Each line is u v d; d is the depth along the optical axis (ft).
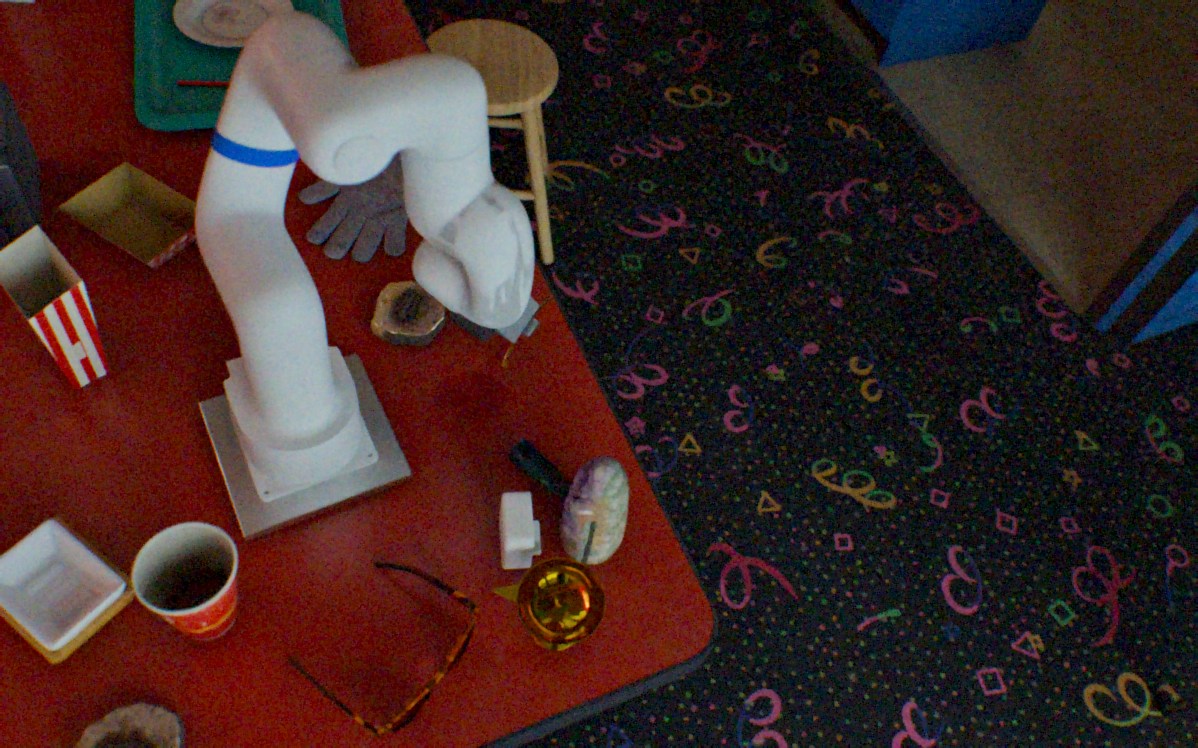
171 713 2.941
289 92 2.516
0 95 3.916
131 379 3.702
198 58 4.832
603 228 7.898
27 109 4.487
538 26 9.417
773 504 6.534
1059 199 8.855
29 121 4.443
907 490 6.745
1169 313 7.651
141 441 3.552
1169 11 11.167
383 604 3.302
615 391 6.924
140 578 2.934
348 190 4.392
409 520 3.497
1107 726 5.908
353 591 3.316
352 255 4.185
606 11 9.714
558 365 3.999
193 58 4.827
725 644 5.903
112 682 3.042
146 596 2.937
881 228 8.321
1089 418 7.348
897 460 6.886
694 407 6.931
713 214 8.165
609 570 3.480
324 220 4.275
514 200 2.928
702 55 9.484
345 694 3.112
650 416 6.833
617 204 8.088
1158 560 6.670
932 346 7.581
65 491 3.399
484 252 2.897
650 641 3.344
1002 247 8.369
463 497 3.578
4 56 4.682
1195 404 7.574
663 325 7.357
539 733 3.179
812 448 6.851
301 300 2.873
